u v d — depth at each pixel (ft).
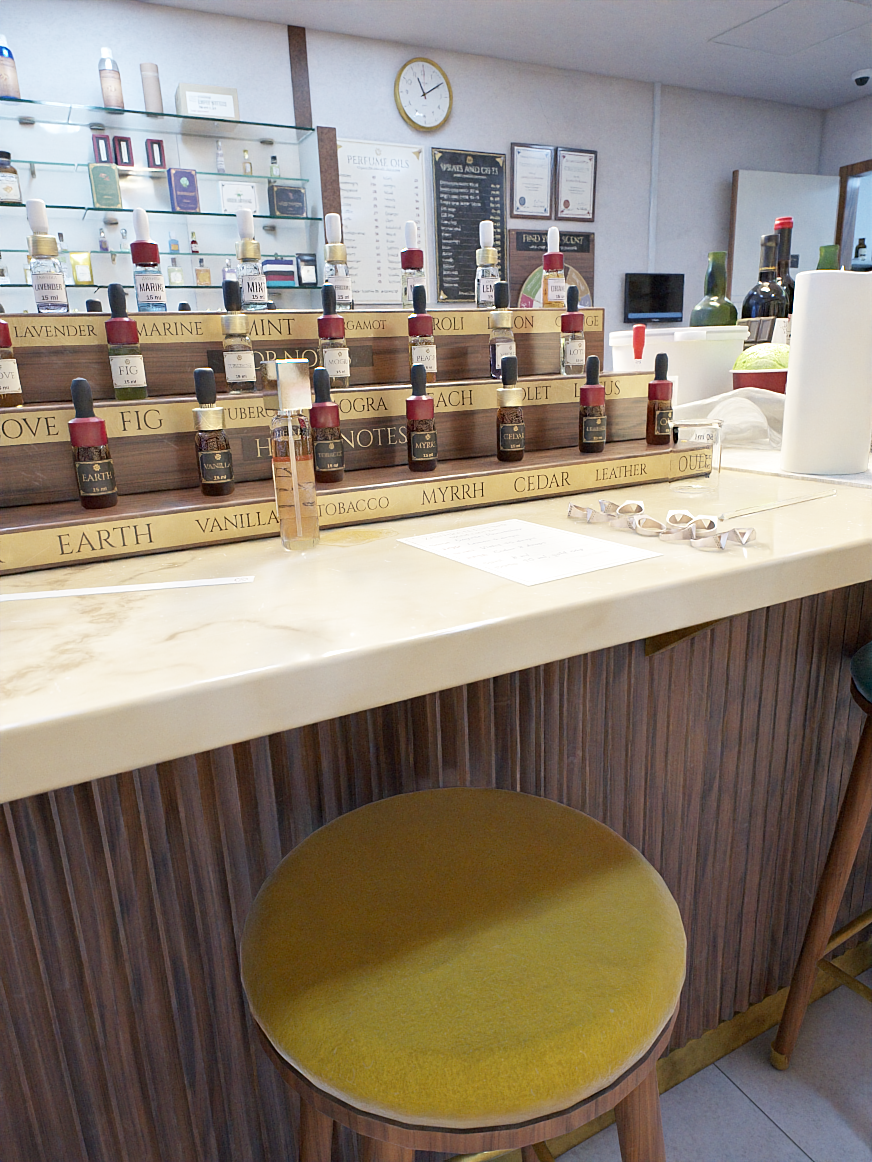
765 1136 3.462
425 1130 1.452
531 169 13.933
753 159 16.356
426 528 1.882
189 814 2.231
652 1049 1.600
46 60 10.338
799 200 16.332
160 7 10.801
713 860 3.432
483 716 2.631
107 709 0.955
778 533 1.678
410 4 11.108
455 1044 1.485
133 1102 2.341
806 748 3.600
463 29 12.026
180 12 10.926
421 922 1.803
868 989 3.380
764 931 3.764
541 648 1.255
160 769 2.144
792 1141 3.435
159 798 2.159
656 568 1.448
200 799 2.217
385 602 1.314
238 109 10.858
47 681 1.035
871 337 2.213
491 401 2.380
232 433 2.038
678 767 3.181
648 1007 1.585
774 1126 3.505
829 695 3.576
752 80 14.890
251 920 1.885
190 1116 2.482
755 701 3.314
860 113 16.289
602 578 1.399
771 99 16.086
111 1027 2.258
